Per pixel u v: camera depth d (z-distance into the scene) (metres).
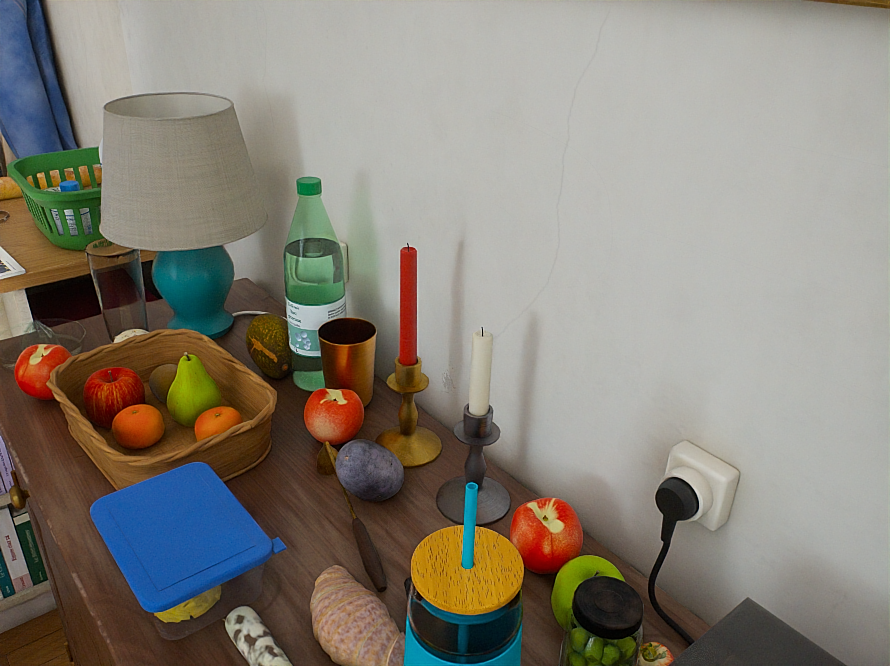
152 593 0.672
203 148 1.034
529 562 0.768
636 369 0.753
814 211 0.569
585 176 0.734
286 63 1.121
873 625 0.629
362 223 1.082
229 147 1.068
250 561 0.710
